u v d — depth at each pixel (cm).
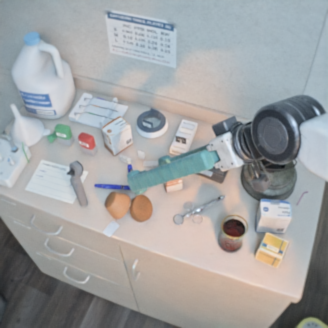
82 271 143.4
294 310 170.0
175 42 102.8
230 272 93.5
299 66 94.2
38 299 175.0
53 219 111.0
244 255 95.9
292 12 83.5
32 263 185.4
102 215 103.0
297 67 94.7
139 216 98.9
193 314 135.3
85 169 111.5
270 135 56.9
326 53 88.2
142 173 85.7
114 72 120.5
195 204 104.5
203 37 98.5
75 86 129.9
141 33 104.4
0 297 167.4
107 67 119.8
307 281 177.7
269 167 105.6
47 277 181.4
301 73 95.6
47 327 167.3
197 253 96.6
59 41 118.0
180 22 97.3
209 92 112.8
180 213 103.1
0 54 133.2
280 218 92.4
